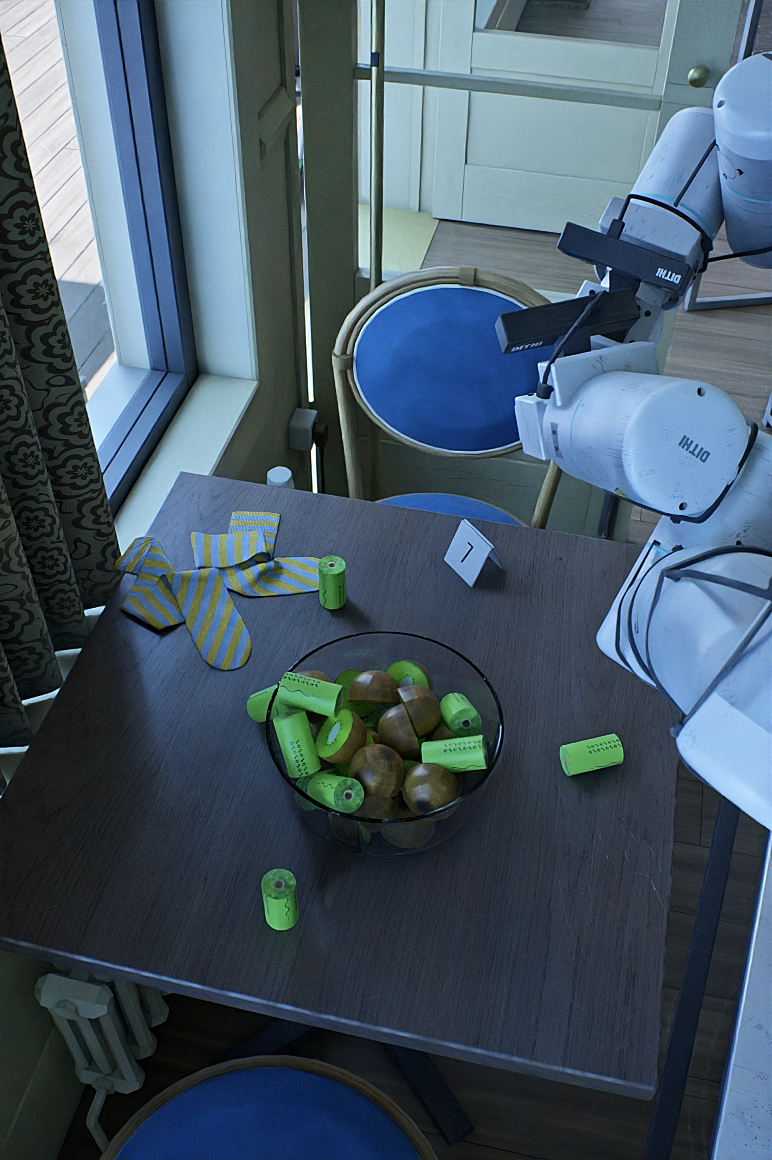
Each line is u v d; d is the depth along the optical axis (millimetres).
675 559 750
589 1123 1649
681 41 1742
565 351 981
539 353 1724
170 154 1702
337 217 2101
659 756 1223
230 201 1748
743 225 1079
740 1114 957
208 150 1694
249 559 1426
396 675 1200
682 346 3088
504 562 1432
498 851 1139
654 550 880
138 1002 1503
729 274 3365
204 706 1265
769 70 964
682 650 600
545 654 1324
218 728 1243
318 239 2143
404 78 1896
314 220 2116
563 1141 1631
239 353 1954
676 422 795
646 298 1094
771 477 839
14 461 1293
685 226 1062
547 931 1077
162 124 1653
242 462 1948
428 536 1464
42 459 1308
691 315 3200
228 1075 1237
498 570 1421
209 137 1679
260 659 1314
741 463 814
